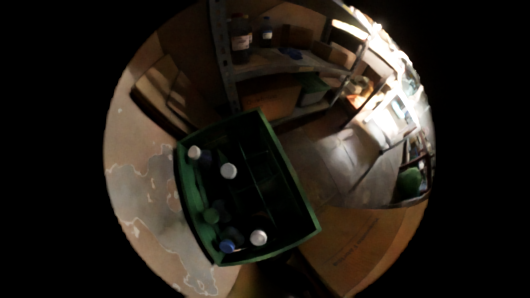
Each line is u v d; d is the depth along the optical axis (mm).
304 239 184
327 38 391
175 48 163
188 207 189
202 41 229
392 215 104
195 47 238
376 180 663
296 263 421
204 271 95
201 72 398
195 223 177
